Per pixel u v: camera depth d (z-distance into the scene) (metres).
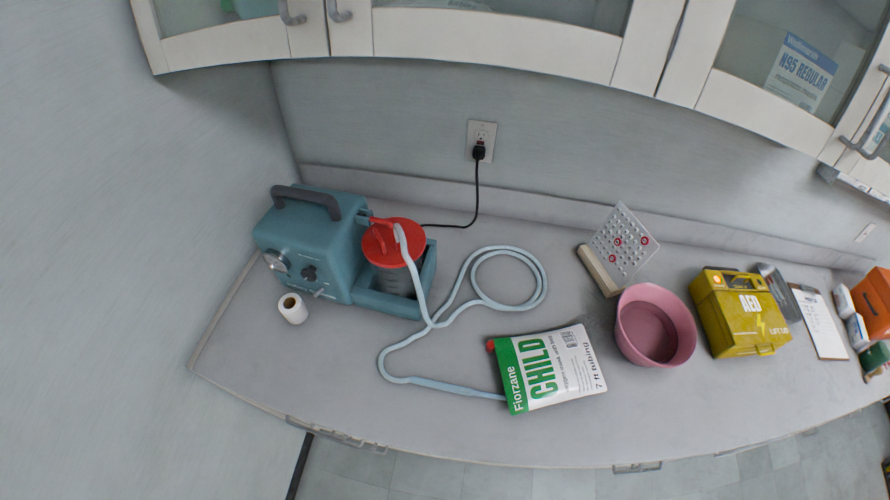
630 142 0.666
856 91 0.187
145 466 0.302
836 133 0.233
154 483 0.308
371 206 0.873
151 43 0.282
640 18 0.231
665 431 0.454
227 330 0.545
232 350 0.515
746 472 0.902
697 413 0.473
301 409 0.460
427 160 0.794
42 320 0.175
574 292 0.702
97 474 0.196
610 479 1.005
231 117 0.554
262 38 0.287
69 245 0.228
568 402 0.511
